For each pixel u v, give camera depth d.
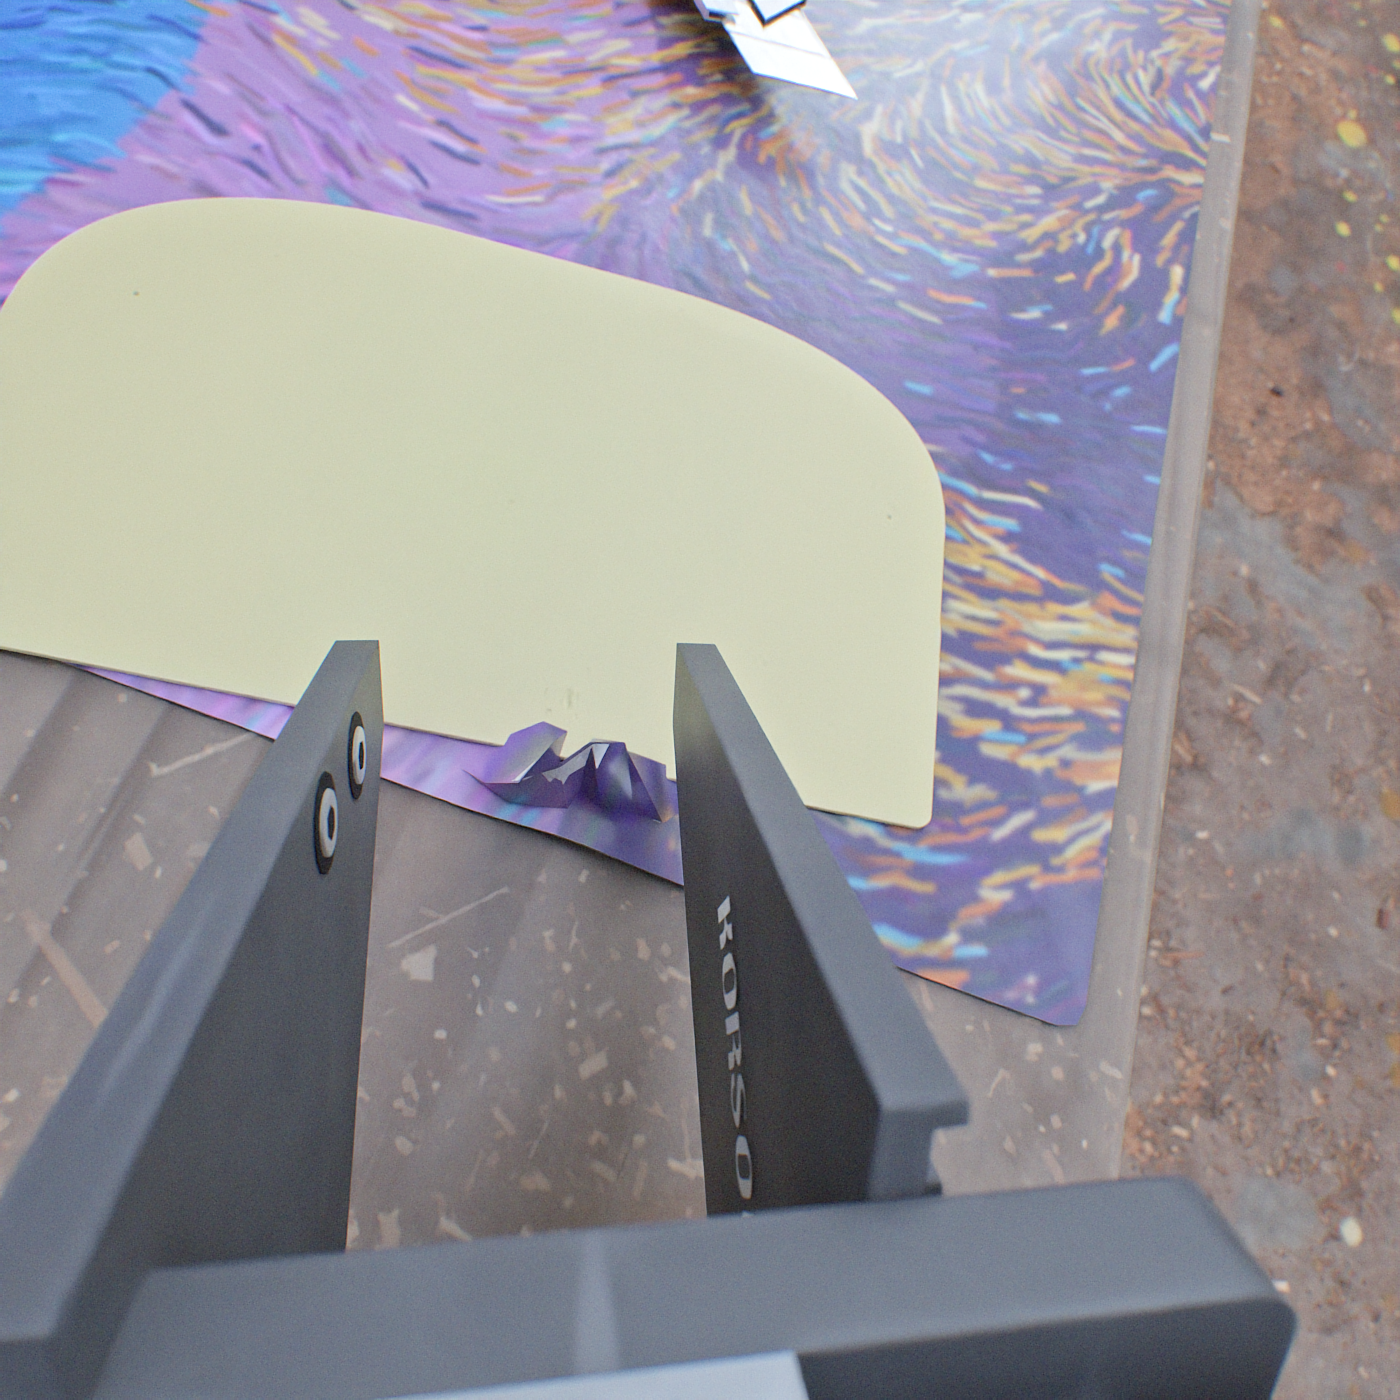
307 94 0.173
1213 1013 1.086
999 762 0.155
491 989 0.129
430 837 0.134
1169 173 0.216
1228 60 0.237
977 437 0.178
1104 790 0.158
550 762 0.132
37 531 0.135
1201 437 0.191
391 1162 0.120
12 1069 0.115
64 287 0.148
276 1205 0.064
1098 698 0.164
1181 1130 1.032
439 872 0.133
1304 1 1.848
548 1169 0.123
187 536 0.139
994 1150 0.135
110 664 0.131
